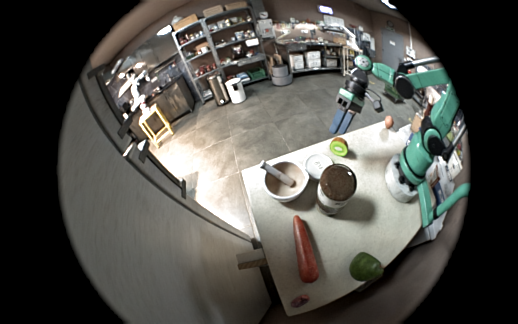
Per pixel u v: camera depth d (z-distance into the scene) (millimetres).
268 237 313
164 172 388
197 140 2126
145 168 298
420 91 1405
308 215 322
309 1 1306
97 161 121
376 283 370
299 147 1644
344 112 252
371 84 2330
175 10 875
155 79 2154
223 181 1595
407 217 227
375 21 1165
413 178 198
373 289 332
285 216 333
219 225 684
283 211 341
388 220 251
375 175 329
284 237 305
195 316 179
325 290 209
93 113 96
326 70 2899
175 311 140
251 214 1329
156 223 274
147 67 1620
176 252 296
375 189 308
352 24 1753
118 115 191
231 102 2567
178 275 247
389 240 221
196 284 288
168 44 1470
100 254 59
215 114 2441
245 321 344
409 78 112
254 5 1317
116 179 178
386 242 222
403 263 319
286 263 270
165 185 377
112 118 170
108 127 158
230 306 352
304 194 353
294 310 194
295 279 243
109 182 153
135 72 1514
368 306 216
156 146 2439
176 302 169
